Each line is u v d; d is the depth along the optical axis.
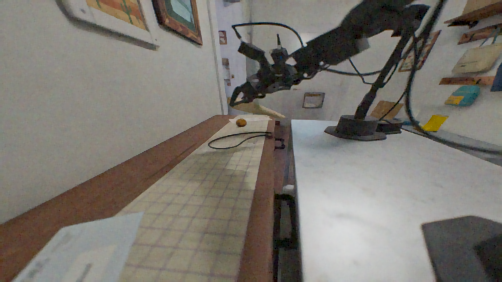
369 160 0.401
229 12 1.624
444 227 0.205
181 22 0.651
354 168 0.364
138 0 0.443
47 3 0.280
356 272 0.163
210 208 0.272
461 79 1.620
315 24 2.464
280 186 1.418
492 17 1.430
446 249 0.178
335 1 2.304
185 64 0.715
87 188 0.328
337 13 2.377
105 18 0.358
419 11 0.389
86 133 0.352
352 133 0.574
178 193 0.310
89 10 0.326
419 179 0.321
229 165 0.417
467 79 1.569
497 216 0.231
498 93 1.360
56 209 0.273
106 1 0.367
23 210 0.268
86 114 0.349
